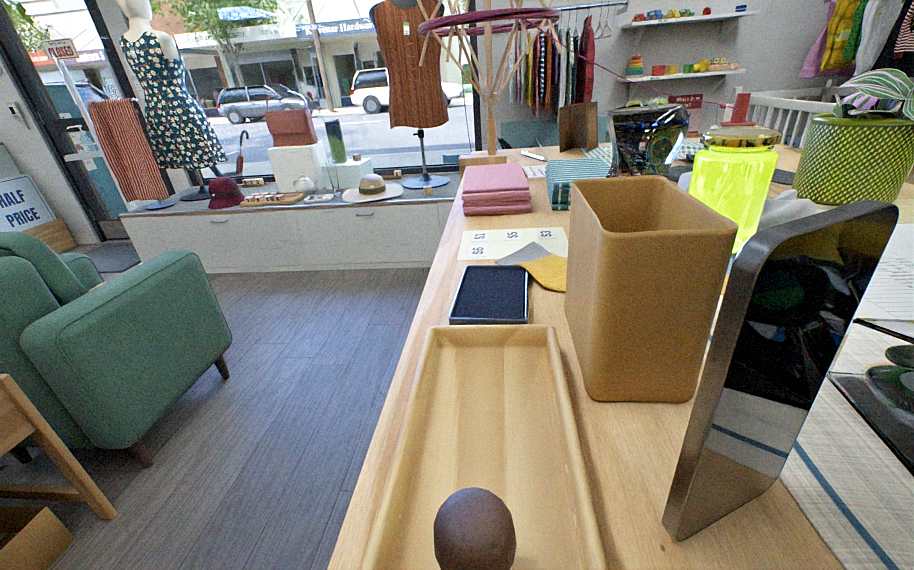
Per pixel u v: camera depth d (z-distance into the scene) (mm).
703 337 232
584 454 229
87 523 1178
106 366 1149
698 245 207
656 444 232
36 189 3292
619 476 216
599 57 2538
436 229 2453
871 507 190
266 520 1144
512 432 240
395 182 2832
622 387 255
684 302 223
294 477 1263
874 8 1811
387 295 2286
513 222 587
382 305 2188
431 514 199
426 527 193
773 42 2418
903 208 518
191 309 1466
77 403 1121
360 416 1473
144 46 2396
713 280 214
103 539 1131
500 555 118
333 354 1824
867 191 515
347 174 2728
